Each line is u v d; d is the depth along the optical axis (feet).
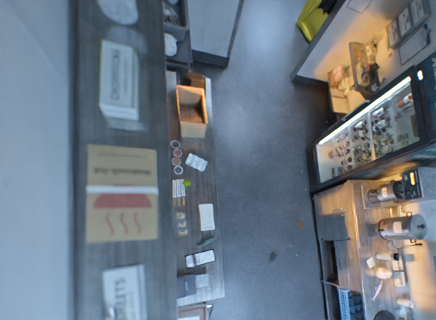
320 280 10.272
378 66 8.823
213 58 9.193
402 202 7.460
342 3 7.526
